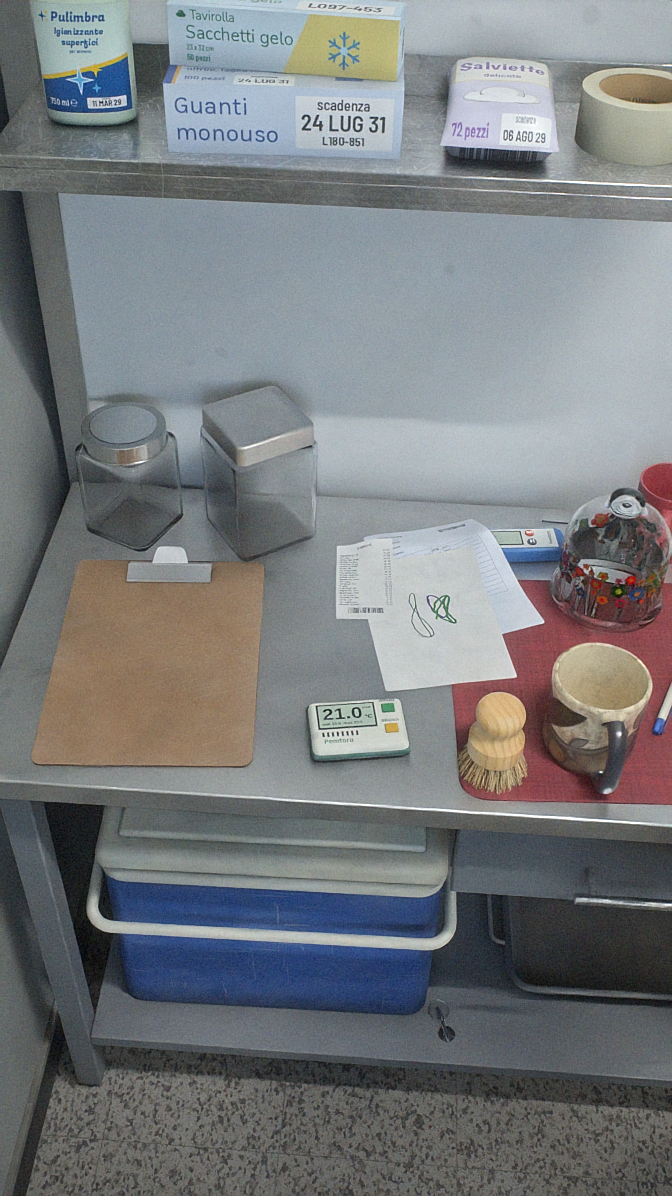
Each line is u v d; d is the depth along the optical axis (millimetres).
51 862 1359
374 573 1428
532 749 1229
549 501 1550
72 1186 1617
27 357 1431
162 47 1191
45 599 1386
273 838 1420
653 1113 1706
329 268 1348
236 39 1057
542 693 1288
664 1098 1723
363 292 1365
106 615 1364
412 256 1331
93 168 1078
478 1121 1693
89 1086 1720
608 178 1062
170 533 1480
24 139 1103
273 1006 1637
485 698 1157
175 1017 1631
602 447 1487
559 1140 1675
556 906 1771
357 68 1057
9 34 1196
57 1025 1722
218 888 1448
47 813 1644
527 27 1160
